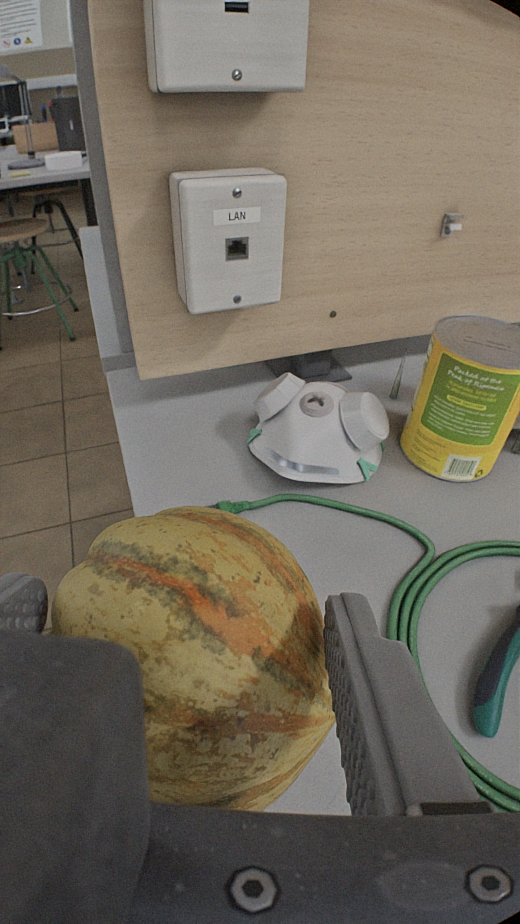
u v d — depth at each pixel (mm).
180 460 355
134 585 113
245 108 260
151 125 251
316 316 378
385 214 336
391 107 283
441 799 55
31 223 1924
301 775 197
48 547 1240
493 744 203
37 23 3590
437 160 318
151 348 349
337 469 321
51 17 3598
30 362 1988
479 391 284
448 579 275
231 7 192
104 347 531
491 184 344
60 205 2712
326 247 340
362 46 252
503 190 351
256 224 271
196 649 105
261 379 443
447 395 300
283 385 332
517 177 346
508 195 355
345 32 244
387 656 90
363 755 68
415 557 287
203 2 186
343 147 293
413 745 65
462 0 239
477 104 296
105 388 1831
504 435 313
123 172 264
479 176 336
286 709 111
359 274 364
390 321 406
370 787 60
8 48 3662
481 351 284
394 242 354
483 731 201
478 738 206
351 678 85
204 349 364
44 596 132
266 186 258
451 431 312
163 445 368
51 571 1182
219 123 262
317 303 370
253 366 461
